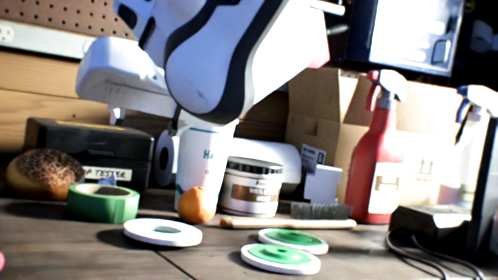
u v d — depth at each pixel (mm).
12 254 710
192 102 604
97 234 840
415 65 1667
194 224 978
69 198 918
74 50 1270
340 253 942
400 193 1400
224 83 584
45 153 1001
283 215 1159
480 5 1897
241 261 815
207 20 571
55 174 984
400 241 1097
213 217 1046
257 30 551
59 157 1003
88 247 776
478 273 931
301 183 1422
